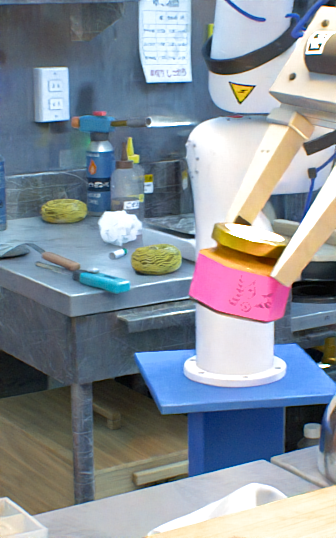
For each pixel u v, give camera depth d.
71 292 2.127
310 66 0.866
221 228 0.828
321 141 1.436
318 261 2.596
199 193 1.453
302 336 2.534
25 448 2.557
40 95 2.828
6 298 2.345
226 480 1.290
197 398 1.428
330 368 2.543
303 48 0.894
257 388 1.462
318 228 0.807
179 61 3.039
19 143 2.854
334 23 0.881
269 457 1.506
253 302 0.820
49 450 2.458
